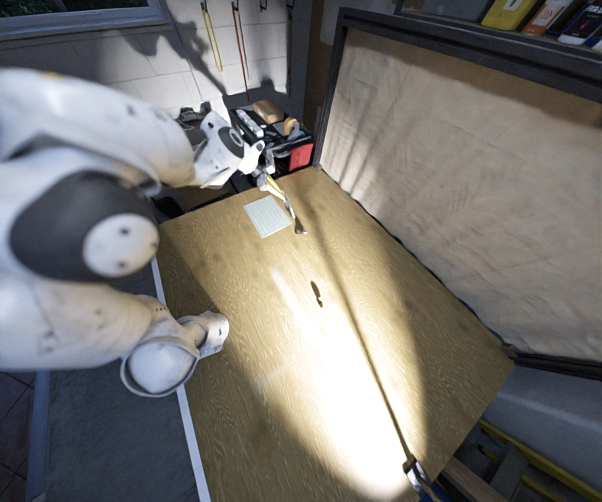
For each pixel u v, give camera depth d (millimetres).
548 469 665
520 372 816
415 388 576
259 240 864
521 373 810
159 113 204
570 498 714
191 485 880
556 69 311
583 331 459
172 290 724
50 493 846
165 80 1233
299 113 2031
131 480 881
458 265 680
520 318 570
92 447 937
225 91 1480
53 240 108
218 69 1297
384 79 596
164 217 1789
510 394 762
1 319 122
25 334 134
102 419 997
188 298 709
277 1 1214
